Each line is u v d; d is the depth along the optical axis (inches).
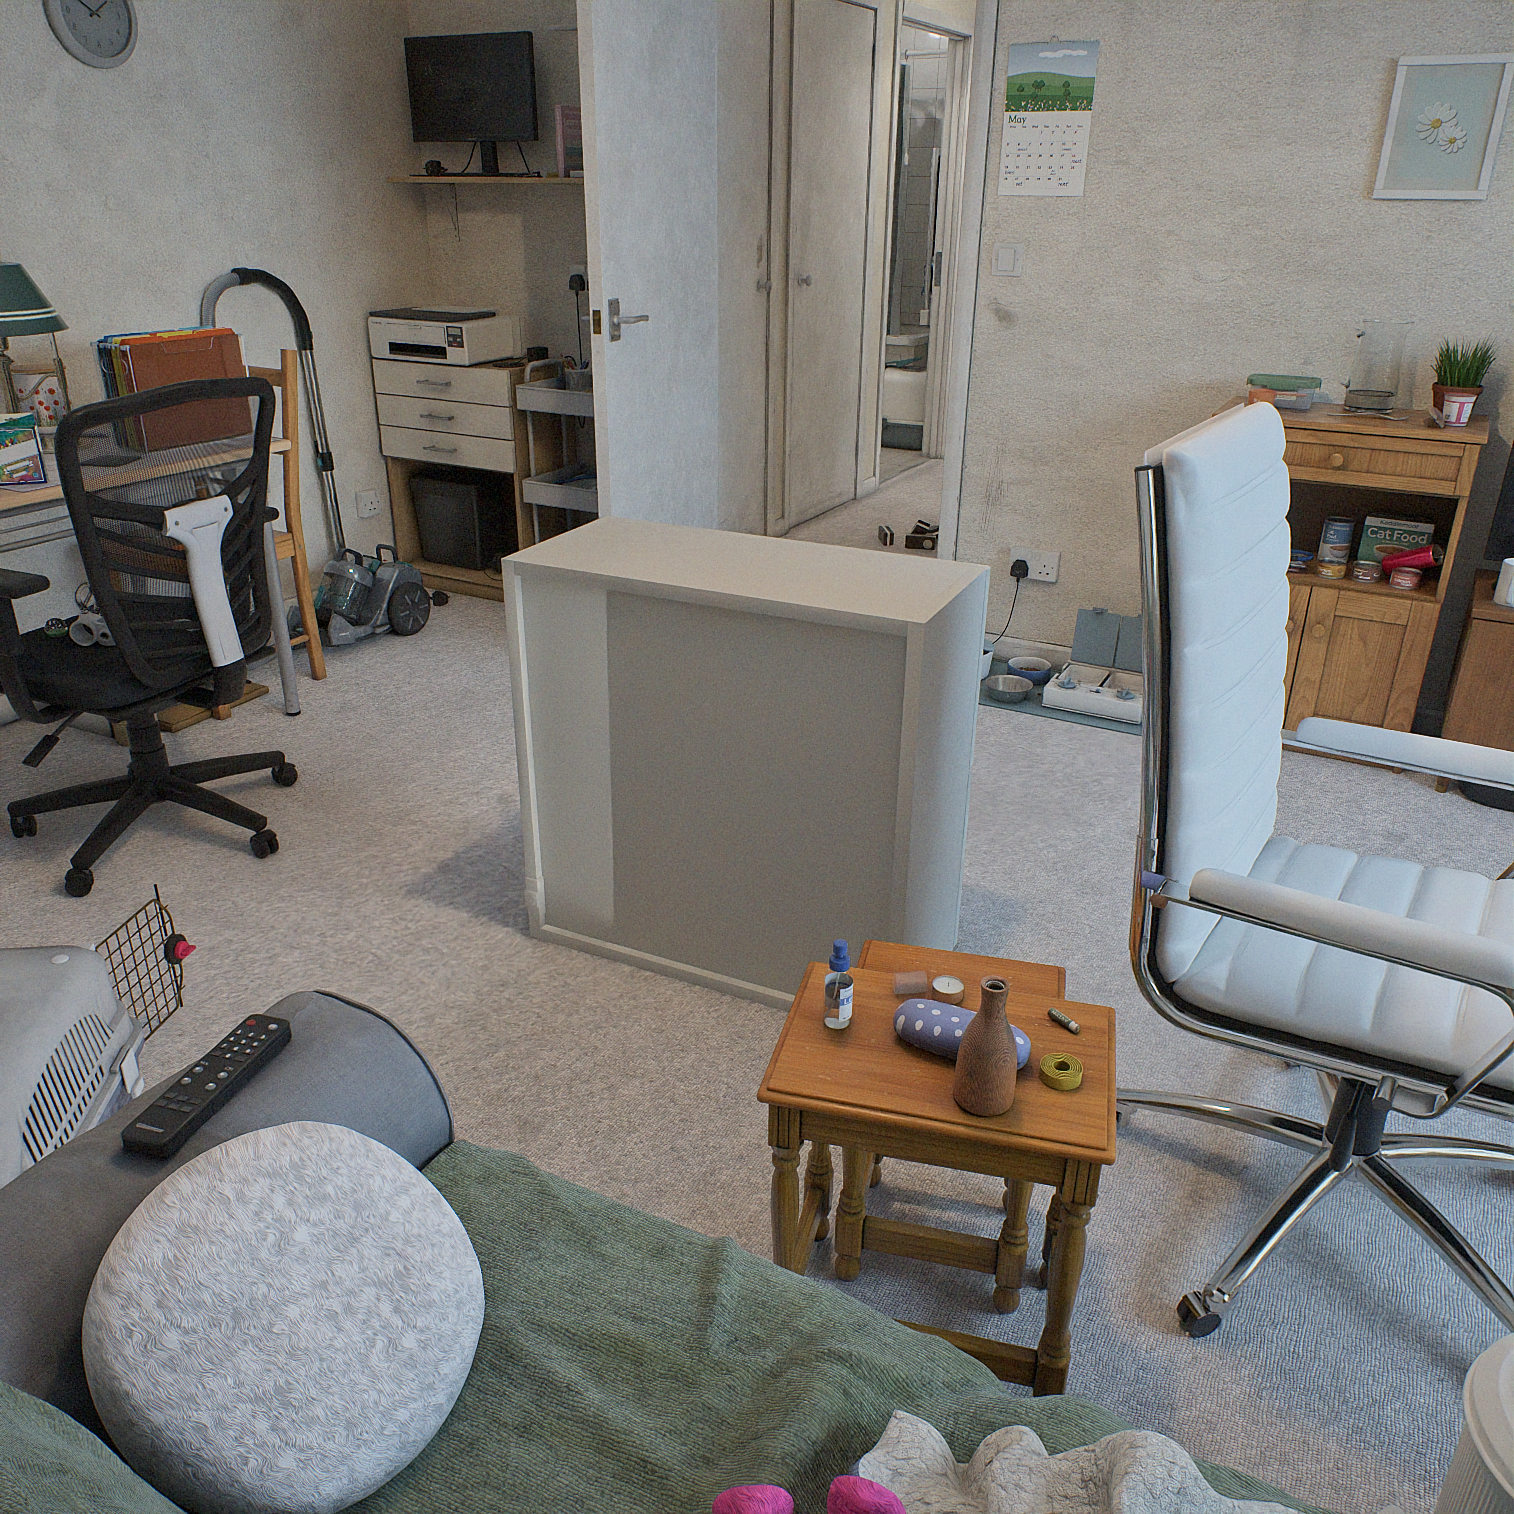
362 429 170.05
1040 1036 57.75
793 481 208.60
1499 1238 69.89
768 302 188.71
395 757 126.82
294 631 154.56
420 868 106.42
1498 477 122.71
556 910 95.64
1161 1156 75.57
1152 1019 88.00
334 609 152.48
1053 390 140.20
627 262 130.63
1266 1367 62.12
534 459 163.43
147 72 133.36
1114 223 131.00
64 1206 39.74
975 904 101.87
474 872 105.88
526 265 167.43
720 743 83.13
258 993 89.90
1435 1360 62.57
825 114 192.29
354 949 95.14
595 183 122.17
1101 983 91.92
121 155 132.74
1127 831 113.97
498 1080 81.43
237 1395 34.70
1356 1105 60.34
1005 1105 52.62
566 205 161.26
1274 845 74.29
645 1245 45.23
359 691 143.08
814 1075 55.08
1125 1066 83.27
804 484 212.46
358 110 158.49
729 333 180.83
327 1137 40.75
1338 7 115.33
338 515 165.38
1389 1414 59.79
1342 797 120.36
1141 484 54.41
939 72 284.97
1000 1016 51.44
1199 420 133.99
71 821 113.63
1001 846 110.84
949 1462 35.85
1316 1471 57.10
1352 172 119.41
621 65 123.14
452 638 159.91
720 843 86.29
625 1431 38.02
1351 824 115.26
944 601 76.61
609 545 87.73
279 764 118.85
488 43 152.46
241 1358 35.17
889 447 277.69
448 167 167.73
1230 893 56.13
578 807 90.73
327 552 169.13
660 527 92.43
